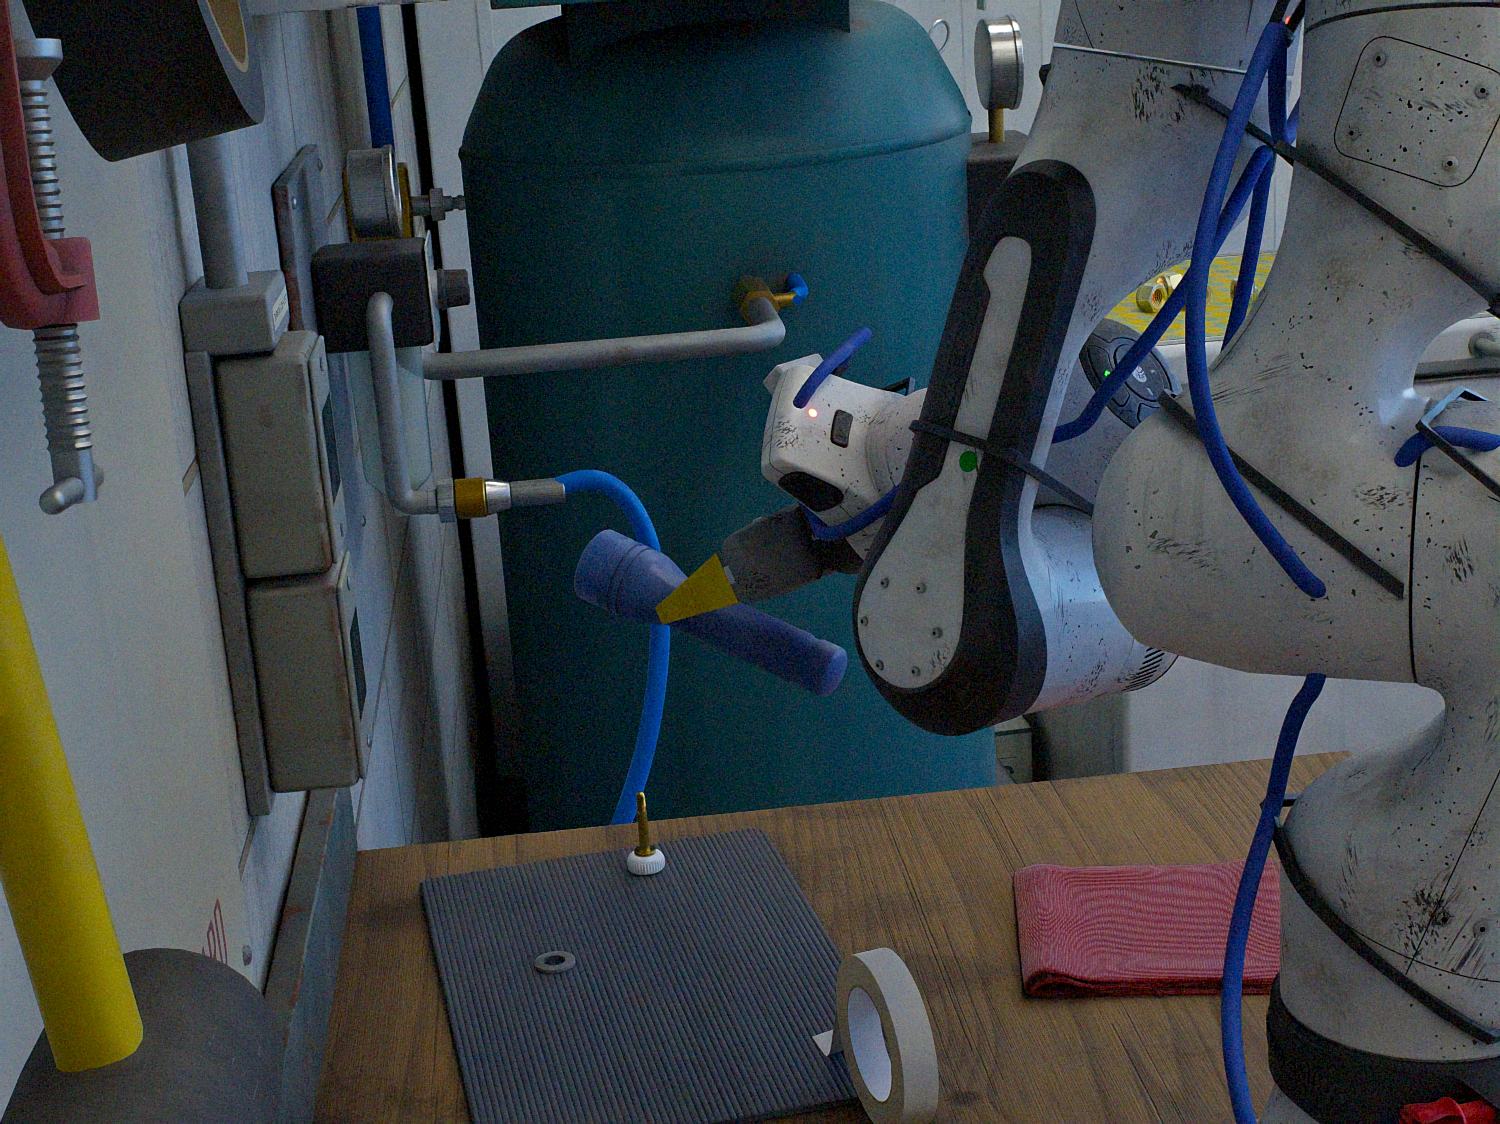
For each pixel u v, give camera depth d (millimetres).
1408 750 904
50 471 764
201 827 987
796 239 2086
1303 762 1560
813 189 2079
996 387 1013
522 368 1832
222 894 1024
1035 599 1024
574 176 2091
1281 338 858
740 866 1450
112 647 837
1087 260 1004
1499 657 833
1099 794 1532
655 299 2099
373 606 2045
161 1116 463
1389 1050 893
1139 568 879
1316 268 854
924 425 1032
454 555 3443
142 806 864
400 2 1396
